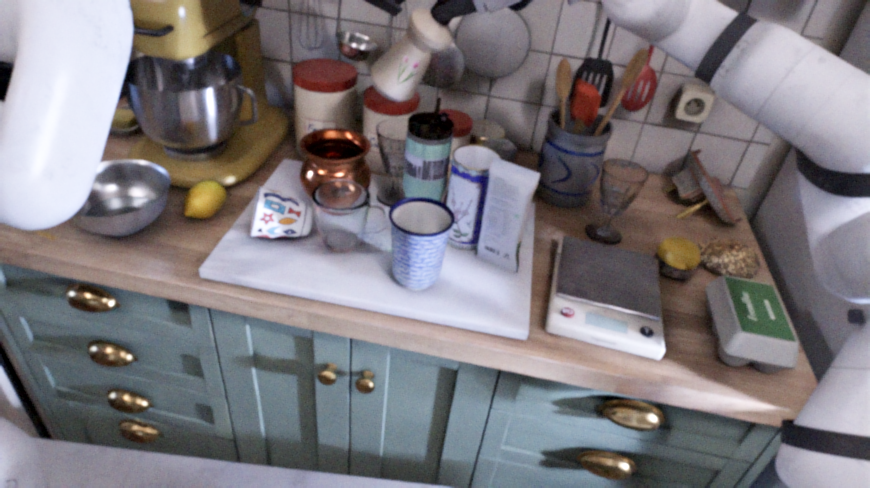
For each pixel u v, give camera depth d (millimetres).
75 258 884
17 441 516
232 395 1082
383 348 926
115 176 982
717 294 884
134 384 1124
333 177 954
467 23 1121
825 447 488
